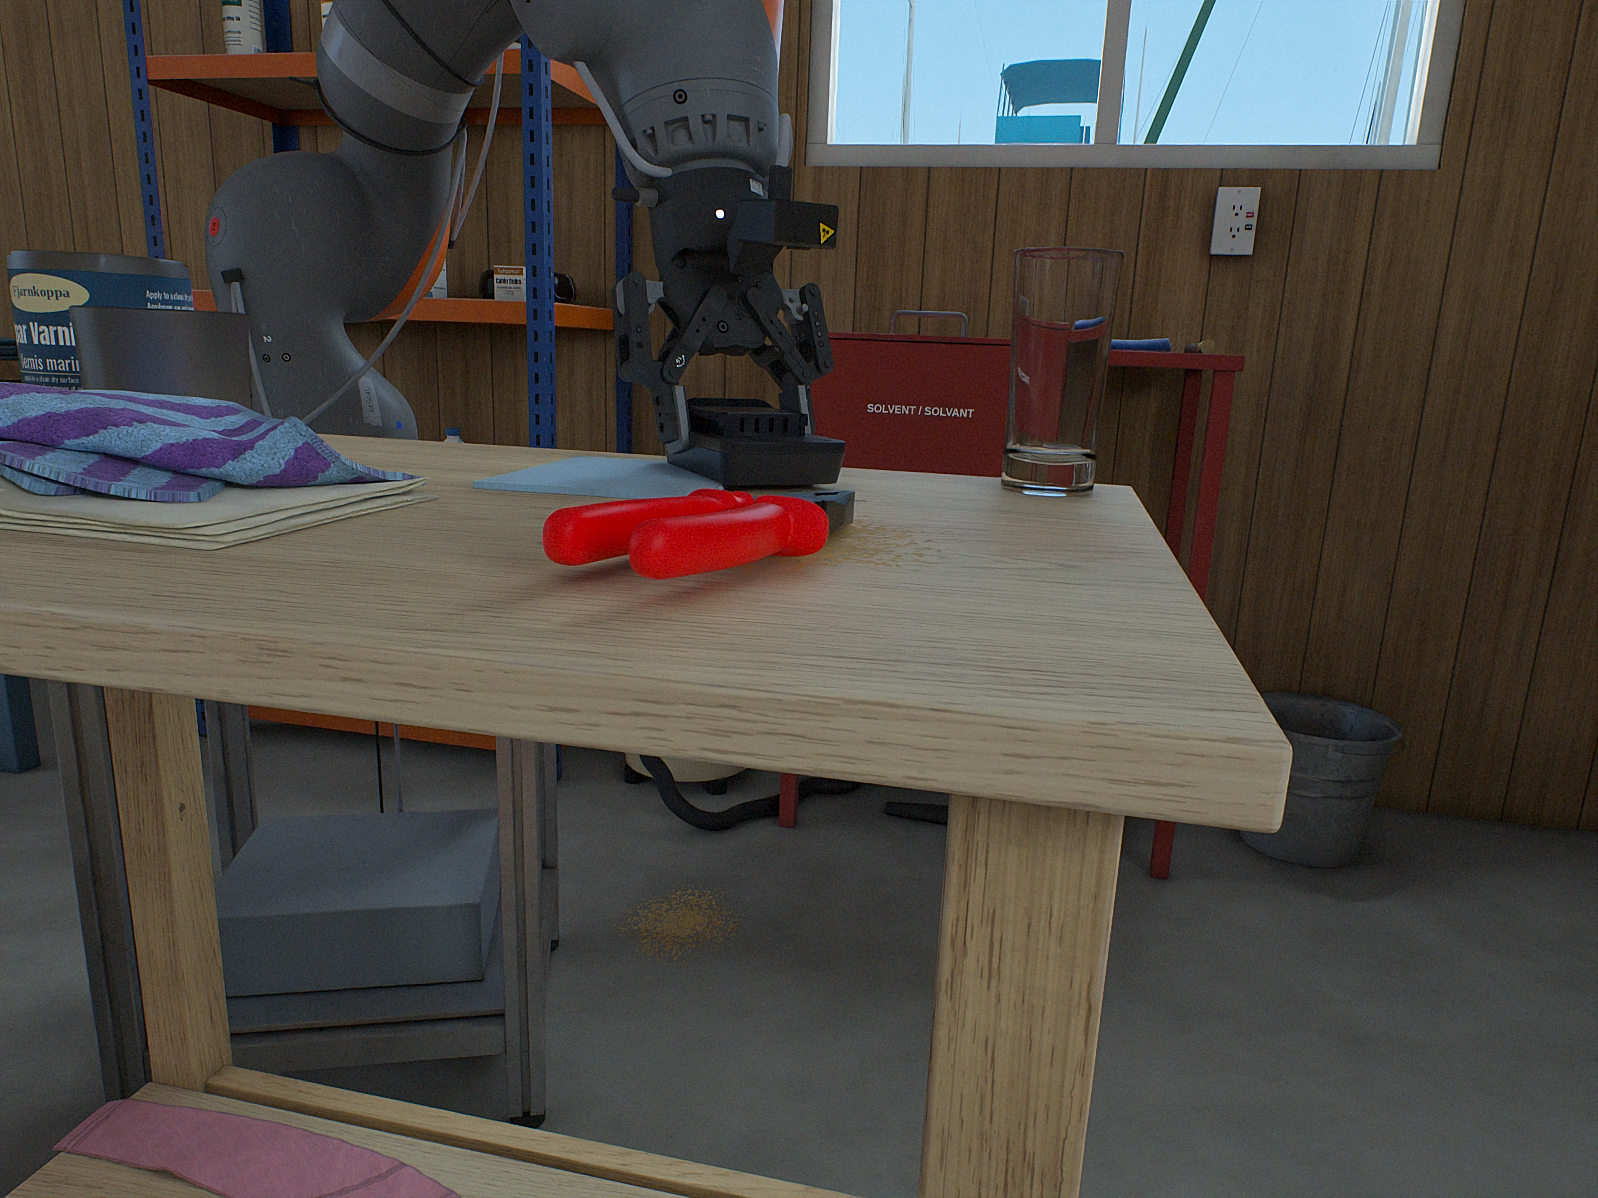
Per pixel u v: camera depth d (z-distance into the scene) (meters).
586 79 0.630
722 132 0.617
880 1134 1.224
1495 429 2.008
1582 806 2.124
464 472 0.624
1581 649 2.060
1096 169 2.059
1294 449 2.094
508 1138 0.870
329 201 1.052
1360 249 1.990
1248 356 2.074
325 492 0.468
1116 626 0.322
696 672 0.259
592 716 0.262
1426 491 2.058
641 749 0.261
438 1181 0.822
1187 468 2.068
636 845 1.905
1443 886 1.878
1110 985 1.536
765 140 0.638
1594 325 1.935
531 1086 1.191
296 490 0.479
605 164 2.267
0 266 2.660
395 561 0.371
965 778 0.244
